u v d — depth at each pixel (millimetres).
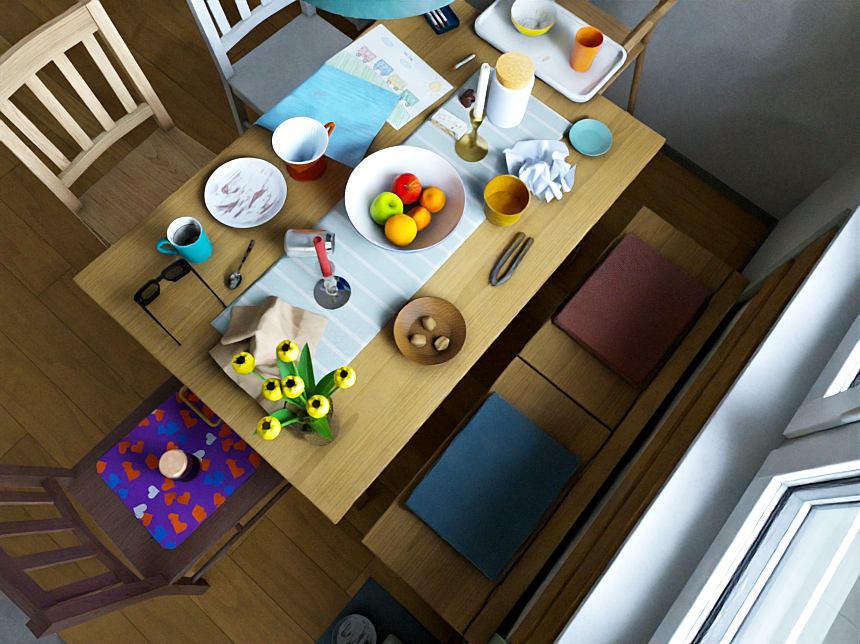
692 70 2217
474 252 1561
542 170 1570
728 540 1059
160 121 1934
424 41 1779
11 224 2342
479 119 1527
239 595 1952
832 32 1810
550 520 1630
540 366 1771
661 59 2270
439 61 1758
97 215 1871
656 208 2498
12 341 2191
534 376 1760
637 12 2194
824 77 1921
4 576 1115
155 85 2584
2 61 1487
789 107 2072
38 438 2084
